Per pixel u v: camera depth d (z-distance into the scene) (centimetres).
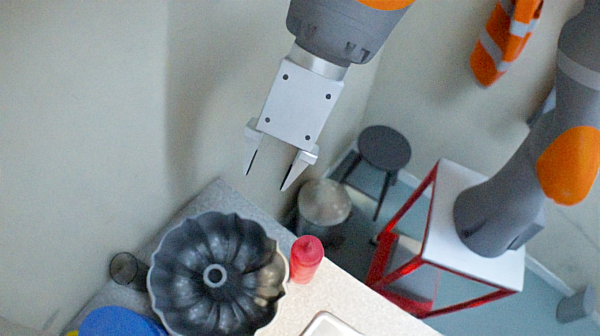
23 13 15.1
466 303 82.2
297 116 28.3
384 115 154.2
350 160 185.2
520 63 84.5
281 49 61.1
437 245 66.6
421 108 134.4
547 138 39.5
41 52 20.2
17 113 20.5
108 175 39.1
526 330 114.5
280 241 58.7
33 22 17.1
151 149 45.1
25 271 28.1
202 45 42.0
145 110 39.6
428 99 128.2
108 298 46.7
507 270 61.7
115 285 48.8
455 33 97.2
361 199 168.2
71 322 41.1
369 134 139.6
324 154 142.3
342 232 155.0
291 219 157.9
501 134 110.6
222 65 48.8
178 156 52.4
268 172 95.1
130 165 42.5
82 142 31.9
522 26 63.8
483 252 63.3
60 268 36.1
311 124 28.5
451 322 123.9
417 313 110.6
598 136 27.8
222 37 44.5
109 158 37.8
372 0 19.4
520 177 52.4
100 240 43.5
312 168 138.1
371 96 151.3
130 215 48.3
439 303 130.9
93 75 28.5
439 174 80.3
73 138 30.2
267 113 28.5
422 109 134.4
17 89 19.3
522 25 63.6
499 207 56.2
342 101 119.1
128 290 48.7
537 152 43.6
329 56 24.2
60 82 24.6
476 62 90.7
